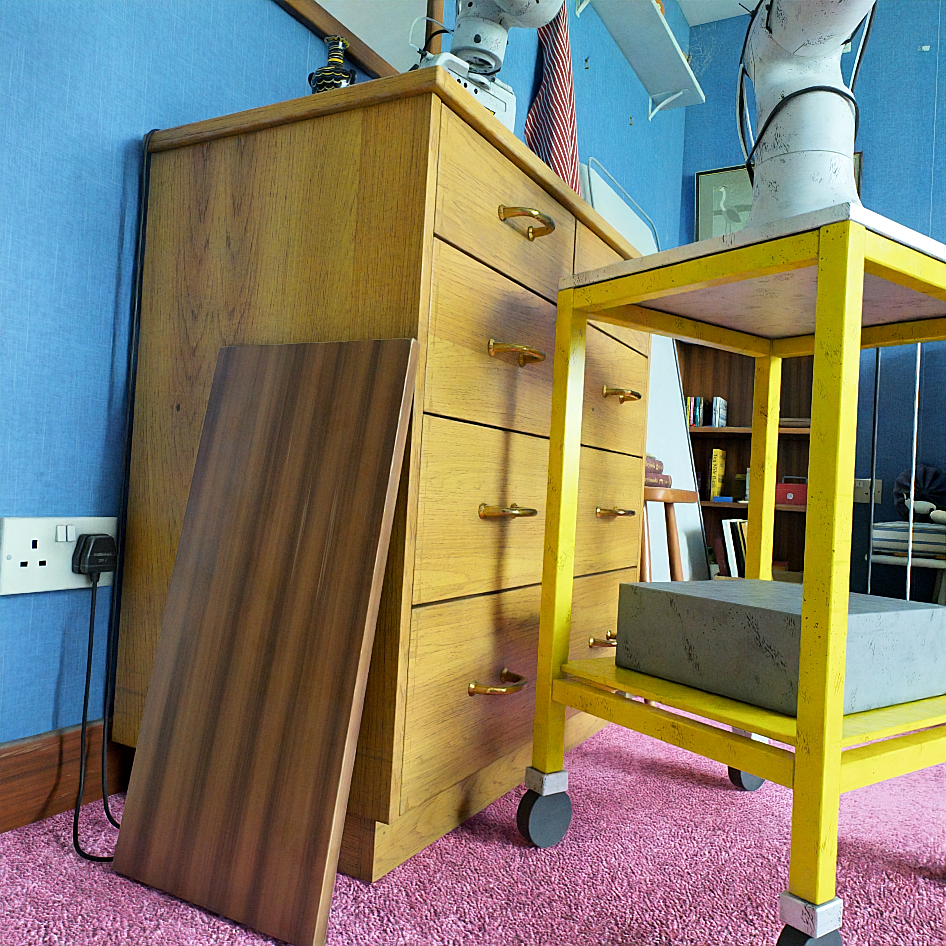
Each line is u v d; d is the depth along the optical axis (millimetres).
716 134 3316
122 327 1062
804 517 3056
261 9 1256
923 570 2886
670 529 1915
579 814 1090
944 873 973
